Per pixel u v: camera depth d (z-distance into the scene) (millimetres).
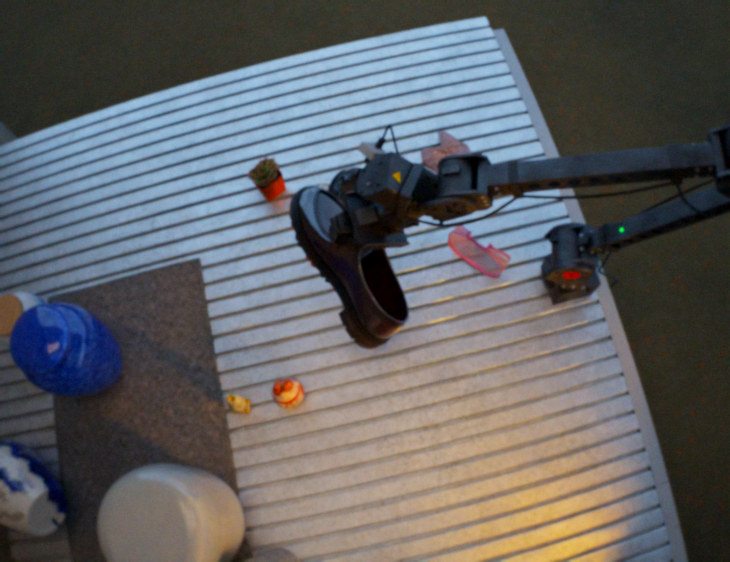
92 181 1288
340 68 1345
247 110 1317
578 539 980
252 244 1207
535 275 1146
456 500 1021
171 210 1254
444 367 1101
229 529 868
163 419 1098
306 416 1100
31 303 1105
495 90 1303
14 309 1078
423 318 1134
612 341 1094
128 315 1171
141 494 813
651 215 842
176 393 1113
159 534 792
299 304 1159
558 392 1082
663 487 998
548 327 1111
